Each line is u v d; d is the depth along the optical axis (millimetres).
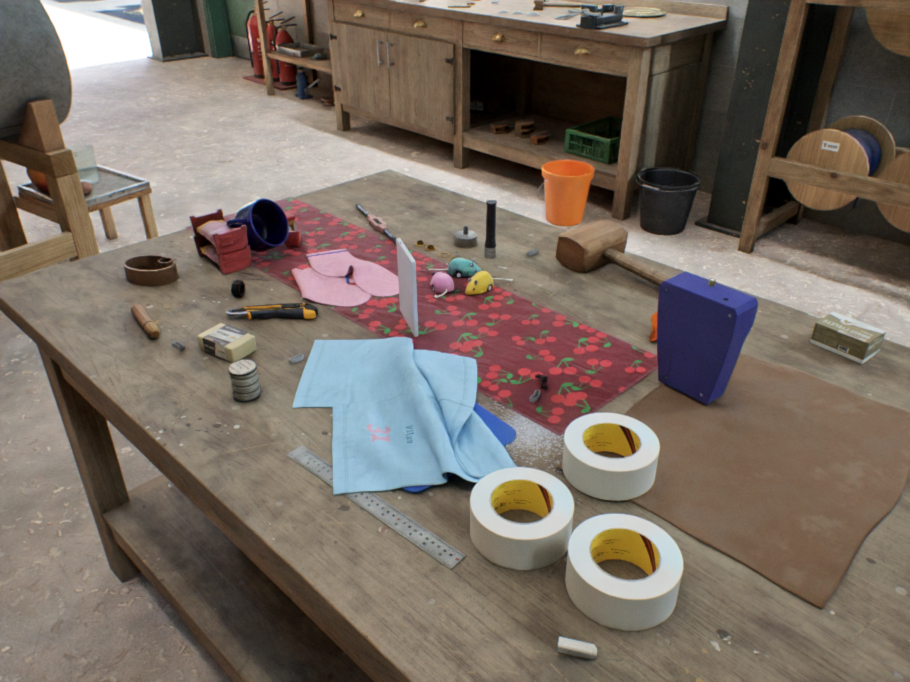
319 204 1930
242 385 1177
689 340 1163
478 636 822
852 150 3226
